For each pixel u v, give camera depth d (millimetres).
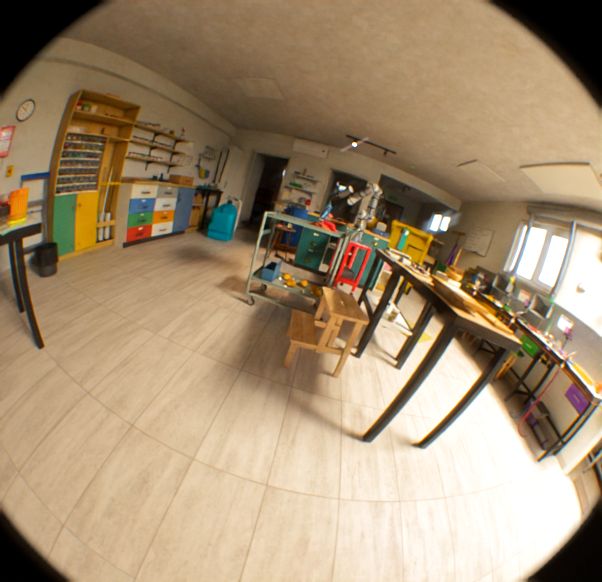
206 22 625
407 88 1307
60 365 703
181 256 2594
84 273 1515
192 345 1287
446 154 2386
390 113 1986
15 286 657
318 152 4201
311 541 475
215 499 557
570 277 1215
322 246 3259
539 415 1069
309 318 1565
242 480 666
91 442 510
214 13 514
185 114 2637
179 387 978
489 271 2962
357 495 690
